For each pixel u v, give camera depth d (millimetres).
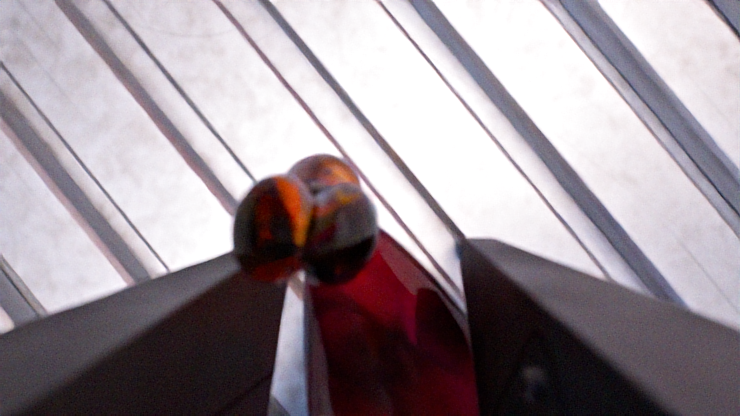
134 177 126
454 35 126
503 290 71
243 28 138
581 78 124
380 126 125
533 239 124
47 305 126
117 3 126
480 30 124
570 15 136
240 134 125
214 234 126
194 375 59
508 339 69
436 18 127
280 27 137
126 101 126
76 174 138
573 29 136
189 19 126
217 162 138
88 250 126
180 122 138
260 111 125
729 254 123
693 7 123
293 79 137
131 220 126
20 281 128
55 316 53
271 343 98
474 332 97
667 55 123
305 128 125
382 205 125
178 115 138
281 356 125
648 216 123
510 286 67
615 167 124
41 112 127
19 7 127
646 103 135
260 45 138
